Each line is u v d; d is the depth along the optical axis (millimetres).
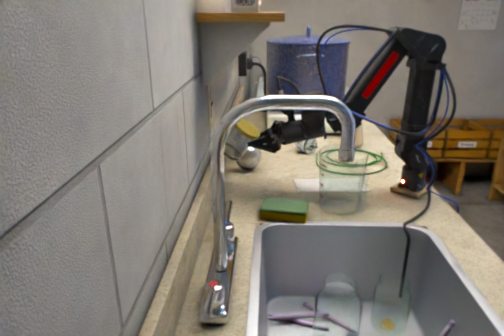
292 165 1338
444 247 868
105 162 412
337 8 3197
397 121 3478
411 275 975
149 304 573
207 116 1088
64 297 333
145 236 549
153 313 548
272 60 1628
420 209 1039
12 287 266
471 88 3385
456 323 774
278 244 979
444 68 983
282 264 996
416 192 1103
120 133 452
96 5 388
